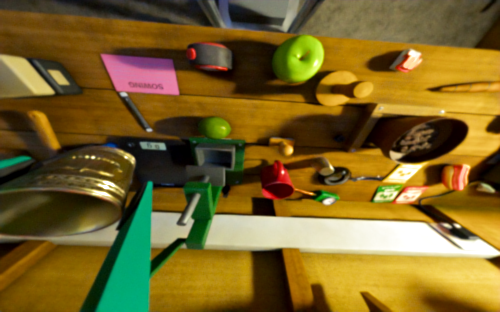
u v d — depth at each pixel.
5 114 0.342
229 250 0.386
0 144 0.394
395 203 0.540
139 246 0.056
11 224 0.069
